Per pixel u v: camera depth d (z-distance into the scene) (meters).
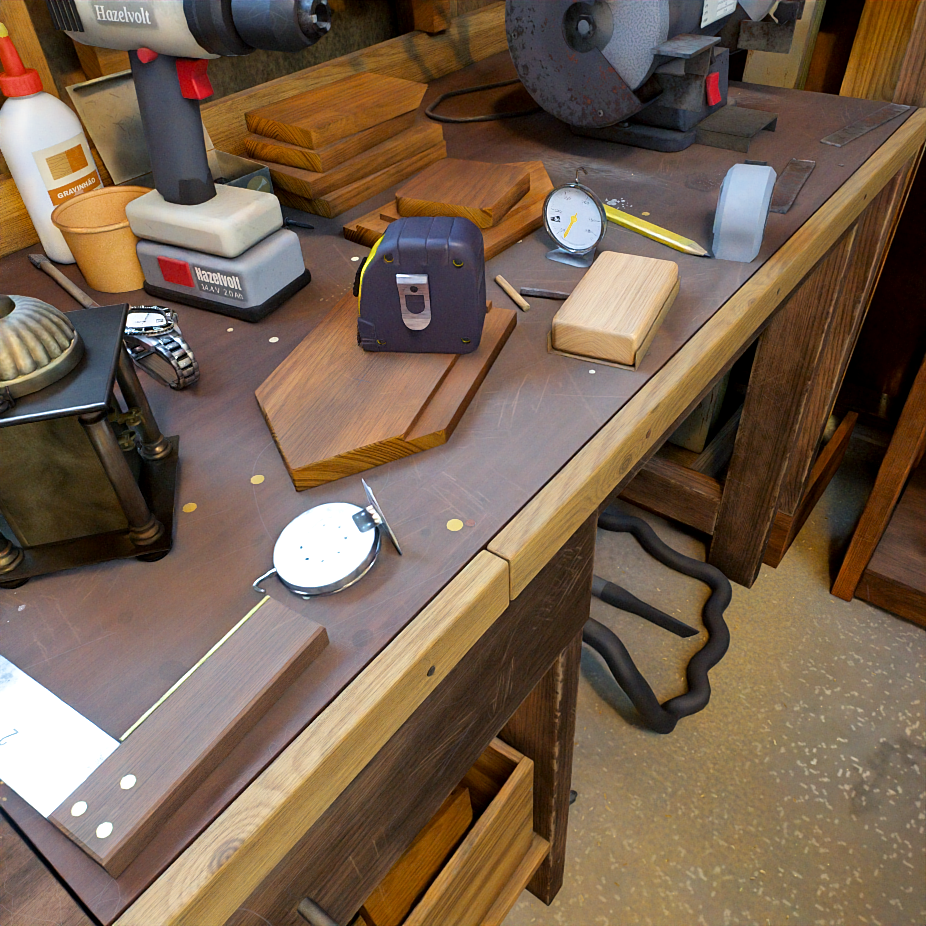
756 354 1.171
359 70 0.994
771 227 0.708
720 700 1.285
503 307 0.624
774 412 1.208
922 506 1.454
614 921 1.046
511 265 0.677
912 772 1.179
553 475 0.473
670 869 1.092
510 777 0.788
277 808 0.327
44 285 0.693
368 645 0.386
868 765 1.190
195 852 0.314
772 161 0.823
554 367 0.558
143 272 0.651
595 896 1.071
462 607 0.401
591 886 1.081
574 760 1.220
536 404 0.526
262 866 0.334
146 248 0.631
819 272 1.044
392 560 0.427
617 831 1.135
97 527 0.428
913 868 1.077
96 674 0.381
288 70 1.040
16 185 0.680
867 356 1.699
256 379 0.565
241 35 0.487
